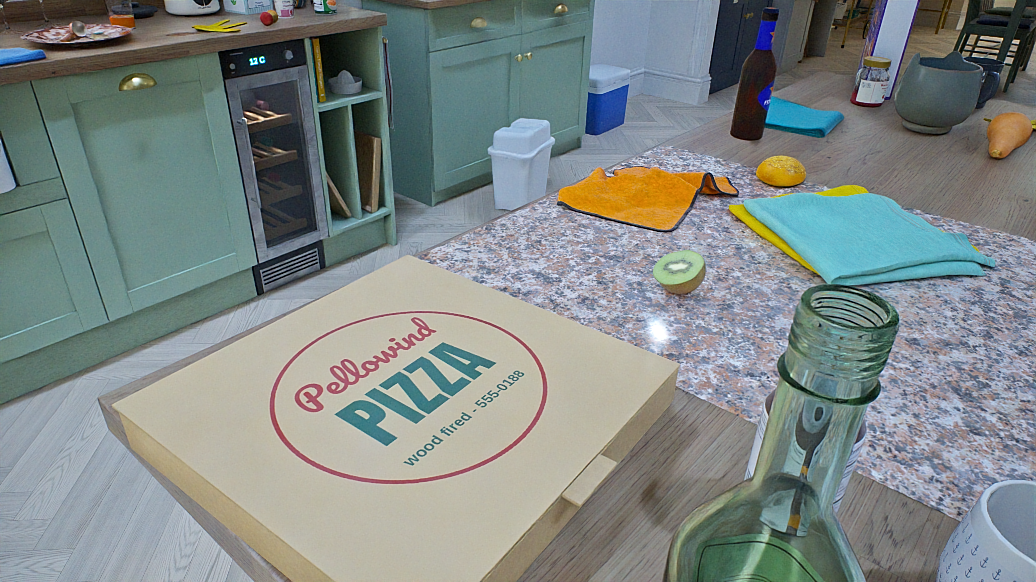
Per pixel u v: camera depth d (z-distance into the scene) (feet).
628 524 1.680
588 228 3.114
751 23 16.995
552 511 1.549
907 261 2.718
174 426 1.723
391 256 9.245
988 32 17.363
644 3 15.621
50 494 5.592
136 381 2.112
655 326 2.433
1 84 5.468
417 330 2.113
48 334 6.460
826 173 3.788
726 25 16.018
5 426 6.264
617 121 14.316
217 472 1.593
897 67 5.011
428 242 9.625
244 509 1.503
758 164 3.888
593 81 13.363
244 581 4.941
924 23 26.103
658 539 1.643
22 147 5.784
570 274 2.744
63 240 6.275
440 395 1.848
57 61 5.699
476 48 10.100
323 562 1.390
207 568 5.027
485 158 11.138
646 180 3.394
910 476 1.835
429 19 9.252
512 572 1.475
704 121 14.869
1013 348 2.362
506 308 2.232
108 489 5.650
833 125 4.448
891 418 2.035
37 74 5.625
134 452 1.986
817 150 4.119
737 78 17.685
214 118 6.948
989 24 17.332
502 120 11.132
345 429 1.727
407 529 1.465
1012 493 1.410
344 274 8.798
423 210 10.554
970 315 2.541
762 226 3.069
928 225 3.144
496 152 10.079
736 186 3.589
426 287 2.337
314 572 1.418
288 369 1.932
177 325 7.612
